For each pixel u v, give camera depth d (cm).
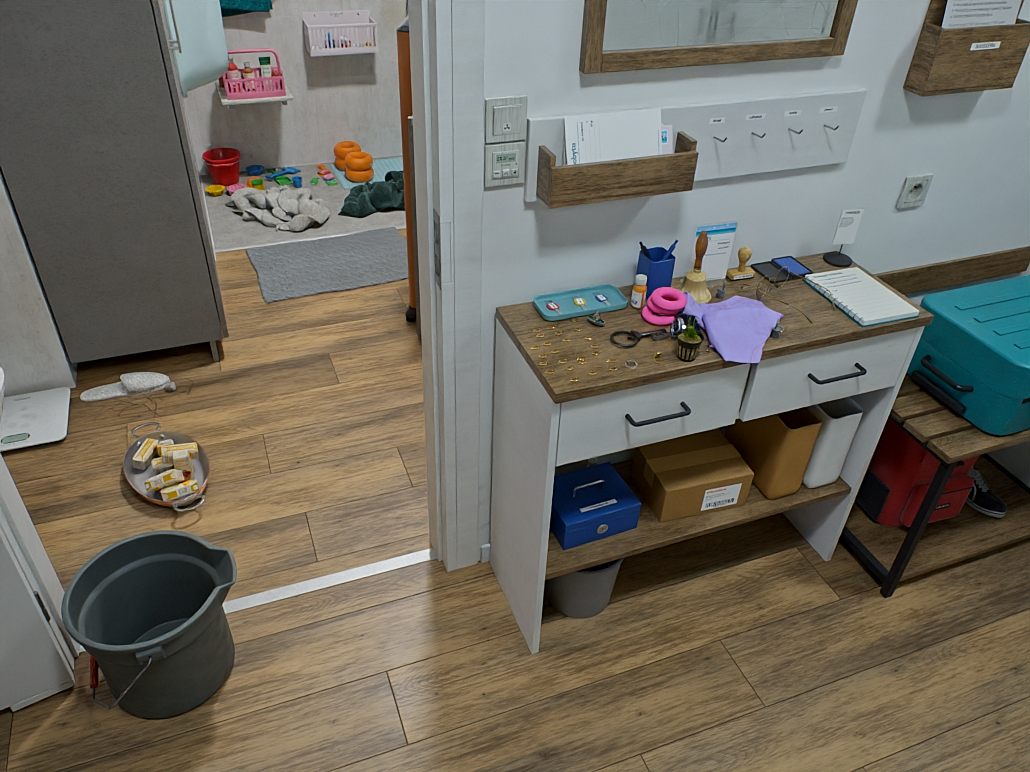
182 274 269.7
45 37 218.1
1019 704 193.2
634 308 175.2
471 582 216.3
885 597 217.2
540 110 152.5
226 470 247.3
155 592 194.2
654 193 162.3
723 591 217.2
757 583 219.9
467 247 162.6
